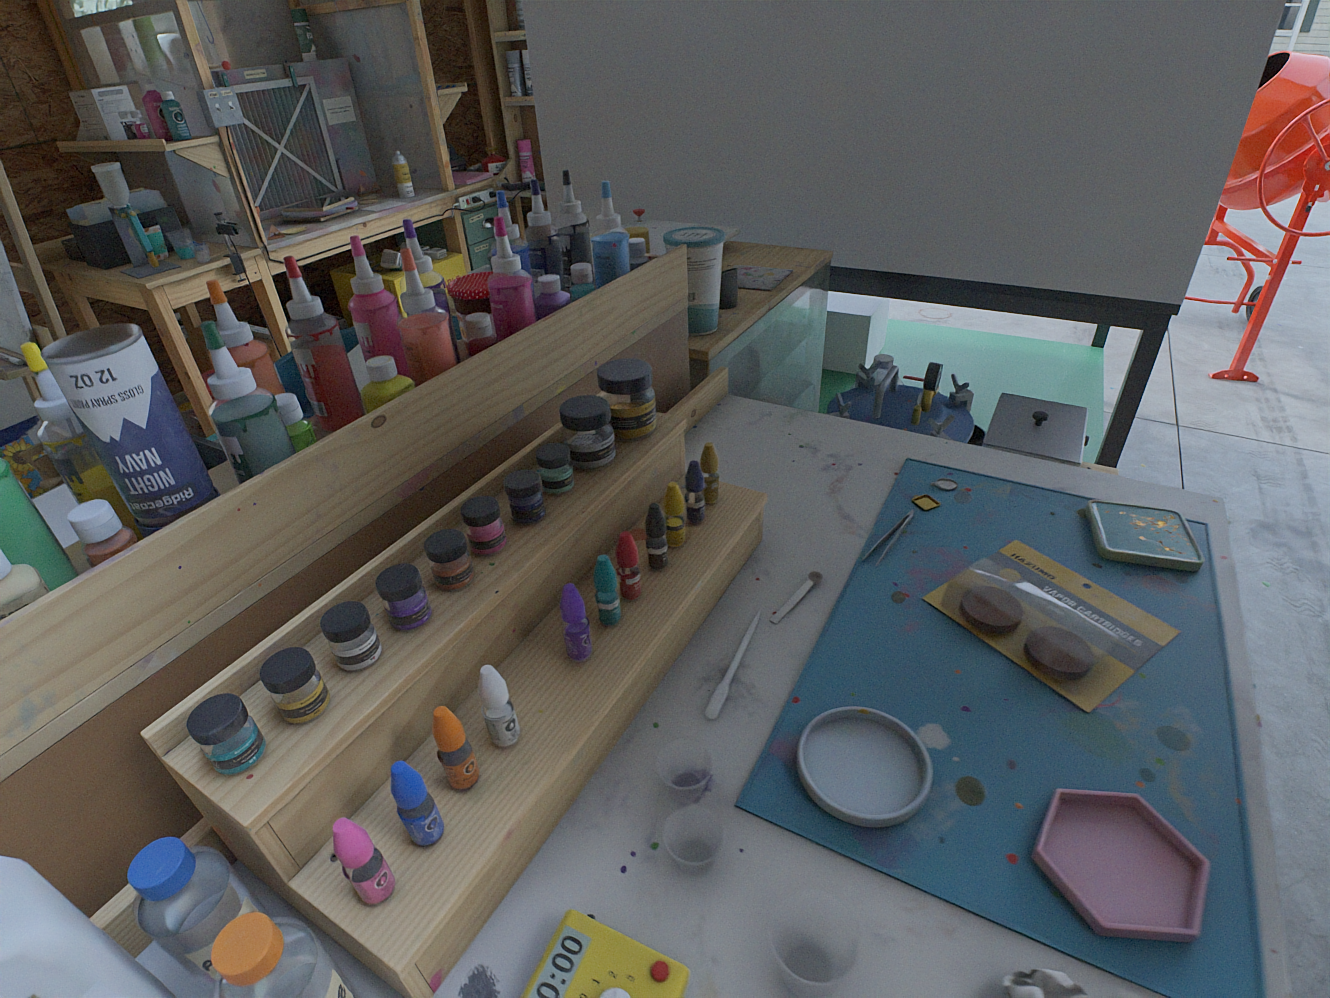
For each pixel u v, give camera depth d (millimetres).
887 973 455
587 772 581
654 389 1080
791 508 899
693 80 1844
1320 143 2425
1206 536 805
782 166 1854
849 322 2605
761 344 1683
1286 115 2534
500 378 765
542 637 636
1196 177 1443
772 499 918
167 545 495
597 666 603
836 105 1712
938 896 492
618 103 1977
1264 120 2578
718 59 1786
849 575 783
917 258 1813
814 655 690
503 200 911
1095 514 833
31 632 430
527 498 644
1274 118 2555
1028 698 631
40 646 437
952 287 1814
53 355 478
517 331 833
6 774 435
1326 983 1132
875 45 1603
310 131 2919
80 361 465
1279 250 2720
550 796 533
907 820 542
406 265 688
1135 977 438
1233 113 1358
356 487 632
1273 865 492
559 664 607
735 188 1947
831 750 596
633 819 558
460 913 462
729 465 993
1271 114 2560
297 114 2836
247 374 559
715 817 556
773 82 1753
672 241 1175
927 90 1602
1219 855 500
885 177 1747
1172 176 1463
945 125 1622
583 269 923
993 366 2701
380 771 512
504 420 789
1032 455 1398
